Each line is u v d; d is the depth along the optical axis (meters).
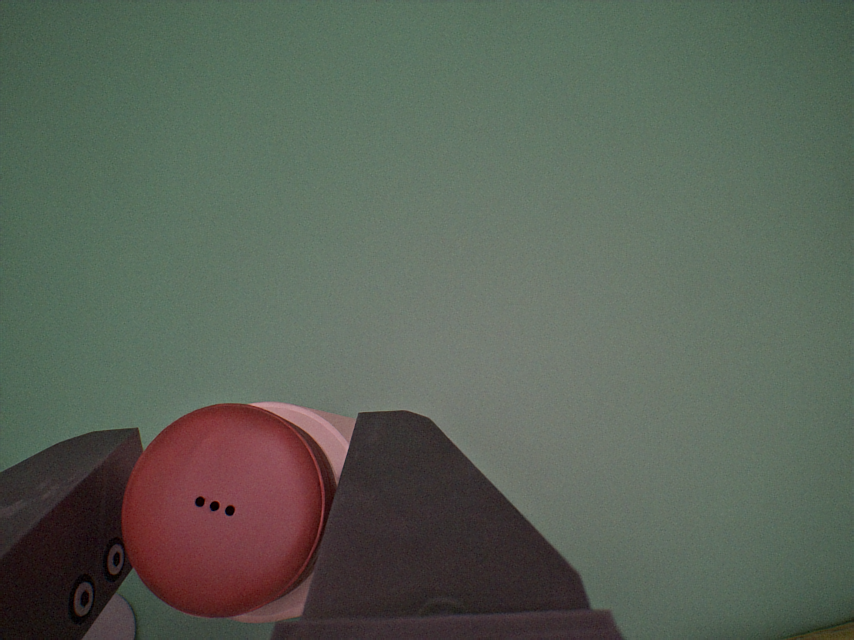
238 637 0.212
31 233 0.259
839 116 0.251
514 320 0.236
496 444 0.224
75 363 0.242
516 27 0.271
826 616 0.203
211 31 0.281
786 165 0.246
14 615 0.096
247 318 0.243
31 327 0.247
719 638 0.203
